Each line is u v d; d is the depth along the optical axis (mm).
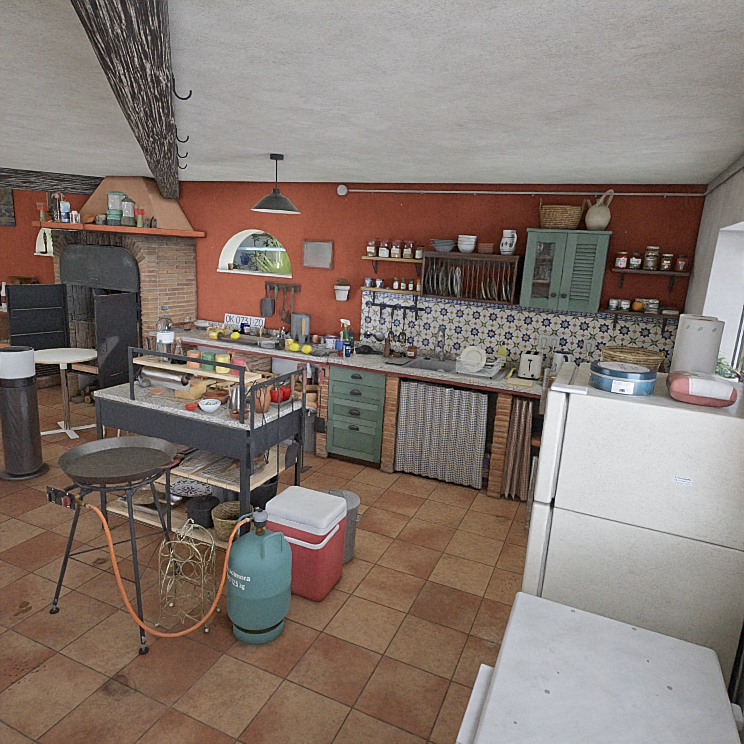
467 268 4509
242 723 2093
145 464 2525
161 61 1194
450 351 4563
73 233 5381
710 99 1861
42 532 3323
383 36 1470
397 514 3802
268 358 5412
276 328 5393
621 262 3883
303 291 5189
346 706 2196
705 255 3362
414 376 4202
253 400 2759
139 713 2112
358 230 4844
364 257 4705
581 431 1595
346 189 4795
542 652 1374
